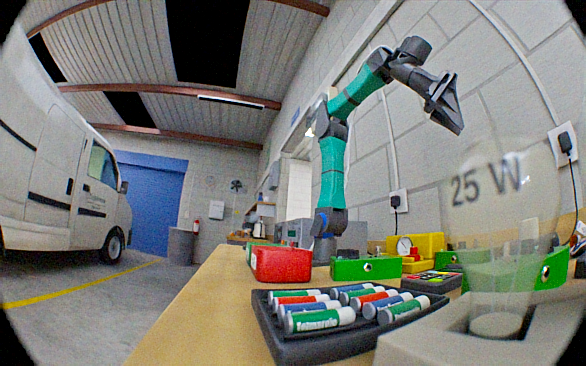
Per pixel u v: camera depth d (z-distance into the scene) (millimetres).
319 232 485
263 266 257
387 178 750
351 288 180
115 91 2730
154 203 4569
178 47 2126
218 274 271
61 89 1902
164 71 2556
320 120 572
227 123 4261
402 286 203
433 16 475
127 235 2865
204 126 4416
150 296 1657
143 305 1366
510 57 230
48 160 838
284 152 2765
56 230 949
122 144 4442
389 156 752
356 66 1068
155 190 4672
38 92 515
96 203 1817
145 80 2664
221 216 4841
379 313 112
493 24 241
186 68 2558
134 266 2608
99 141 1873
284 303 138
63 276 918
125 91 2808
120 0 1060
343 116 569
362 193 902
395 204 640
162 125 4267
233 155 5524
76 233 1329
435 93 301
